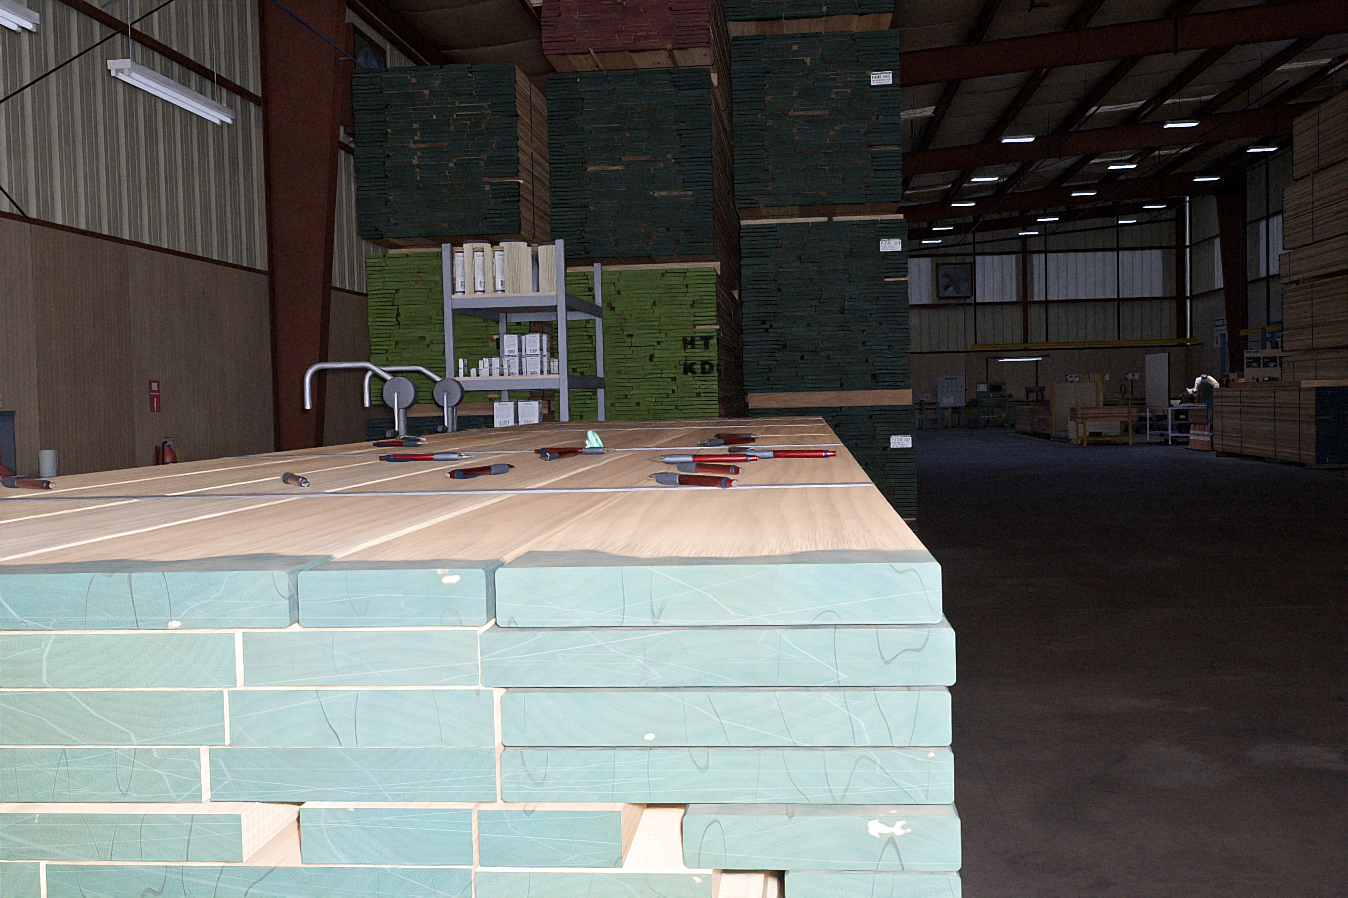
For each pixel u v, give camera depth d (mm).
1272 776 4127
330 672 693
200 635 697
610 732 678
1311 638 6314
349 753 697
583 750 686
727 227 9857
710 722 673
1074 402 30118
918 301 44844
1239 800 3898
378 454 2204
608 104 8267
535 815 680
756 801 678
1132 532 11028
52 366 8689
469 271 6654
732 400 9887
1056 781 4131
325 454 2243
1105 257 44198
